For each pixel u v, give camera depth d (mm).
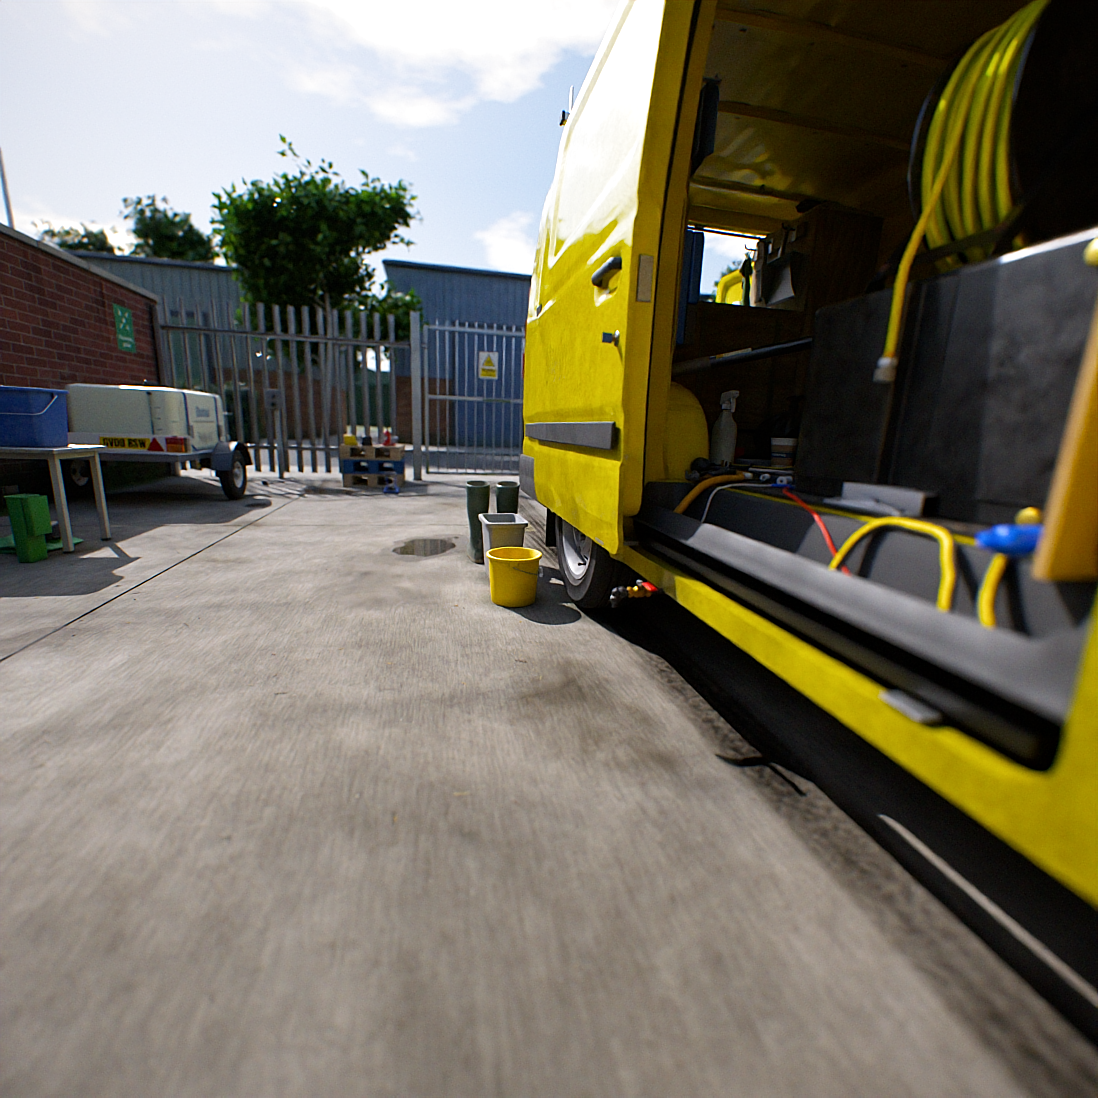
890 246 2618
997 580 632
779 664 843
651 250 1184
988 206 898
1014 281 753
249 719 1185
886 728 643
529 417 2832
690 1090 547
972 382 812
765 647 875
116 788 951
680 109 1276
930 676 645
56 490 2418
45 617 1715
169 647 1533
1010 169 855
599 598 1824
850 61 1784
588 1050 579
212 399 4403
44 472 3888
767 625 901
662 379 1454
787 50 1744
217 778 988
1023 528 590
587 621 1880
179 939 683
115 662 1428
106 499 4047
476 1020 604
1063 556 522
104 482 4598
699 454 1570
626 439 1242
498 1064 563
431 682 1389
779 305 2730
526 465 2877
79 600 1881
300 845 841
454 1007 616
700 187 2692
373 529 3332
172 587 2063
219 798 937
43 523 2319
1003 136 849
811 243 2496
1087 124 833
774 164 2472
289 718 1195
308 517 3648
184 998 614
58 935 681
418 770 1034
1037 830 484
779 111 2075
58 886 751
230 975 641
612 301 1270
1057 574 526
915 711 610
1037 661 501
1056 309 702
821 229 2482
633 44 1267
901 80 1864
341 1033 585
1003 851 889
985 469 795
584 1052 577
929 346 922
